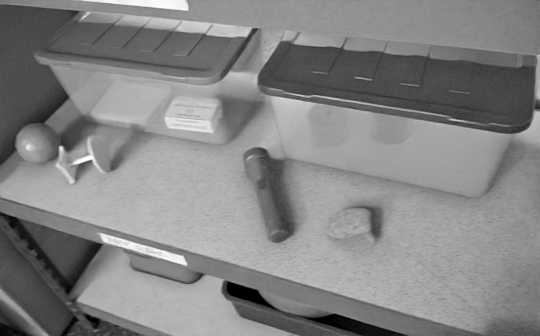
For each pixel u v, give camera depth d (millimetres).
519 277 576
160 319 1005
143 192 752
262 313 914
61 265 1082
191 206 719
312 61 679
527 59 619
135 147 834
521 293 561
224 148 805
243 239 664
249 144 805
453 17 283
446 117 561
